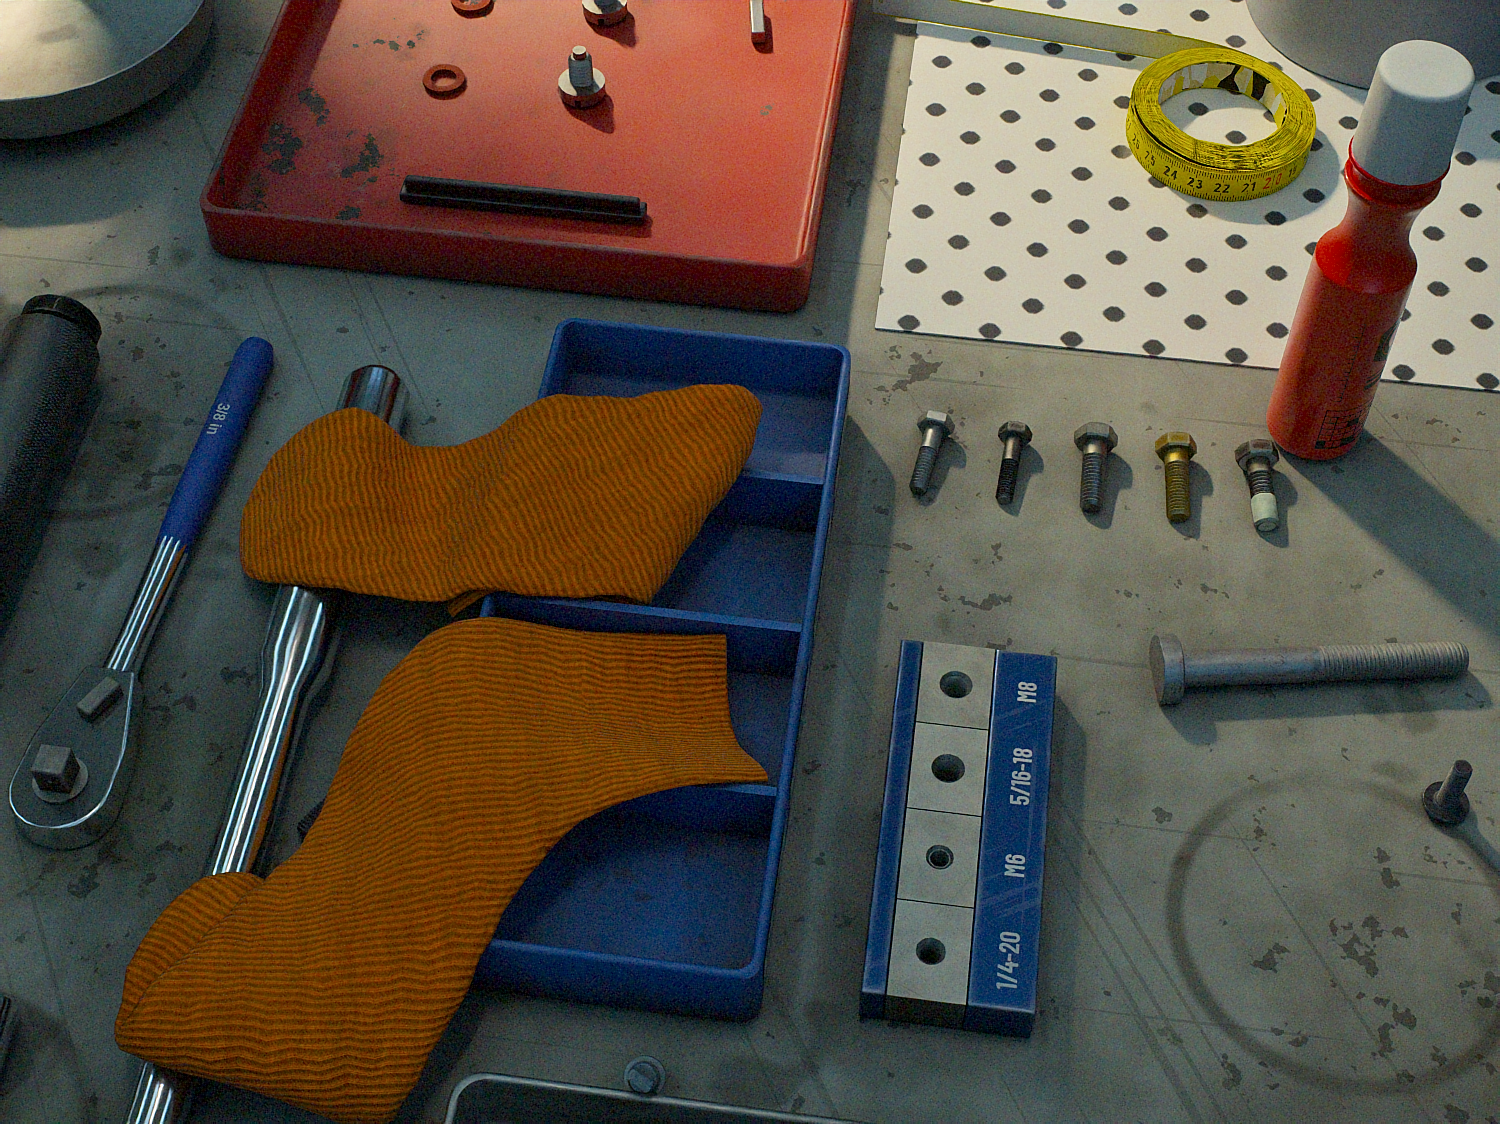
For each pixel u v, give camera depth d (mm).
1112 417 731
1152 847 628
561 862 620
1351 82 833
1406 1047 589
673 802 615
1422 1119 577
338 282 770
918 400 736
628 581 645
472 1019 594
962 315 759
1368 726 654
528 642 642
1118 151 812
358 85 832
